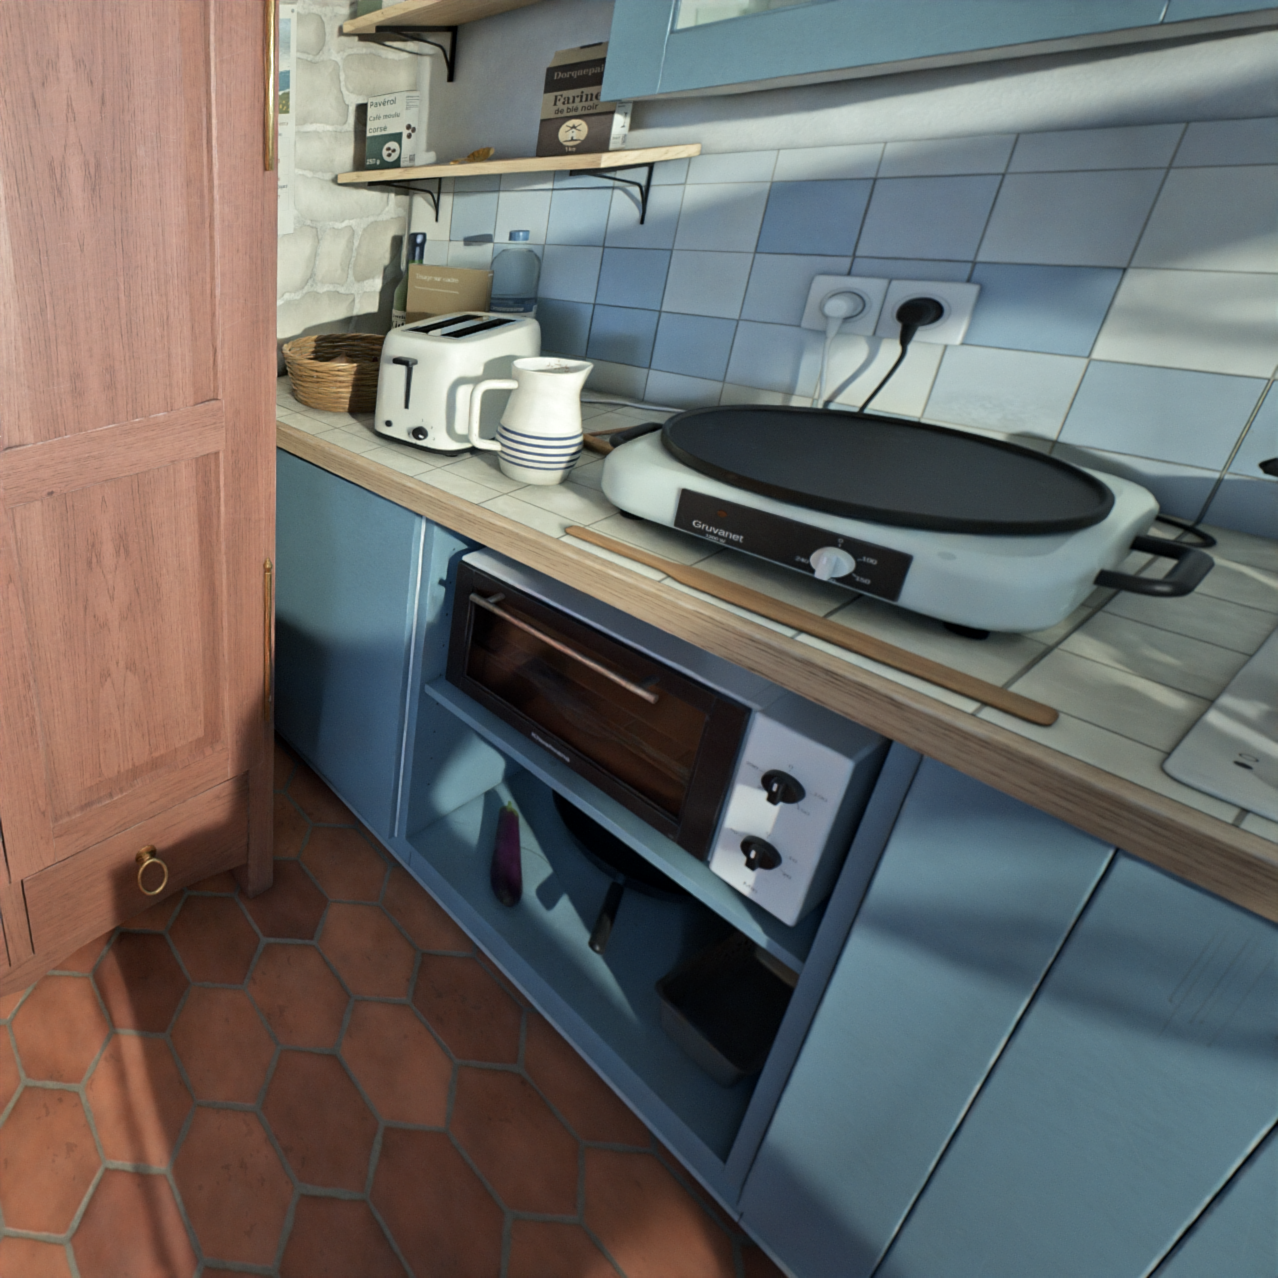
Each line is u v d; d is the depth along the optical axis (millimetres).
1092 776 469
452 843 1226
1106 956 500
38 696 933
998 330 828
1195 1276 492
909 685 557
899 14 664
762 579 704
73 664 935
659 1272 826
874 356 930
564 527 833
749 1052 911
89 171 754
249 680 1092
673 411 1142
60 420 824
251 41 791
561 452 907
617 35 885
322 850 1372
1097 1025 511
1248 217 671
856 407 957
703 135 1061
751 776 730
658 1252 840
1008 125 797
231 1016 1116
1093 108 744
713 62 801
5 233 736
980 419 855
